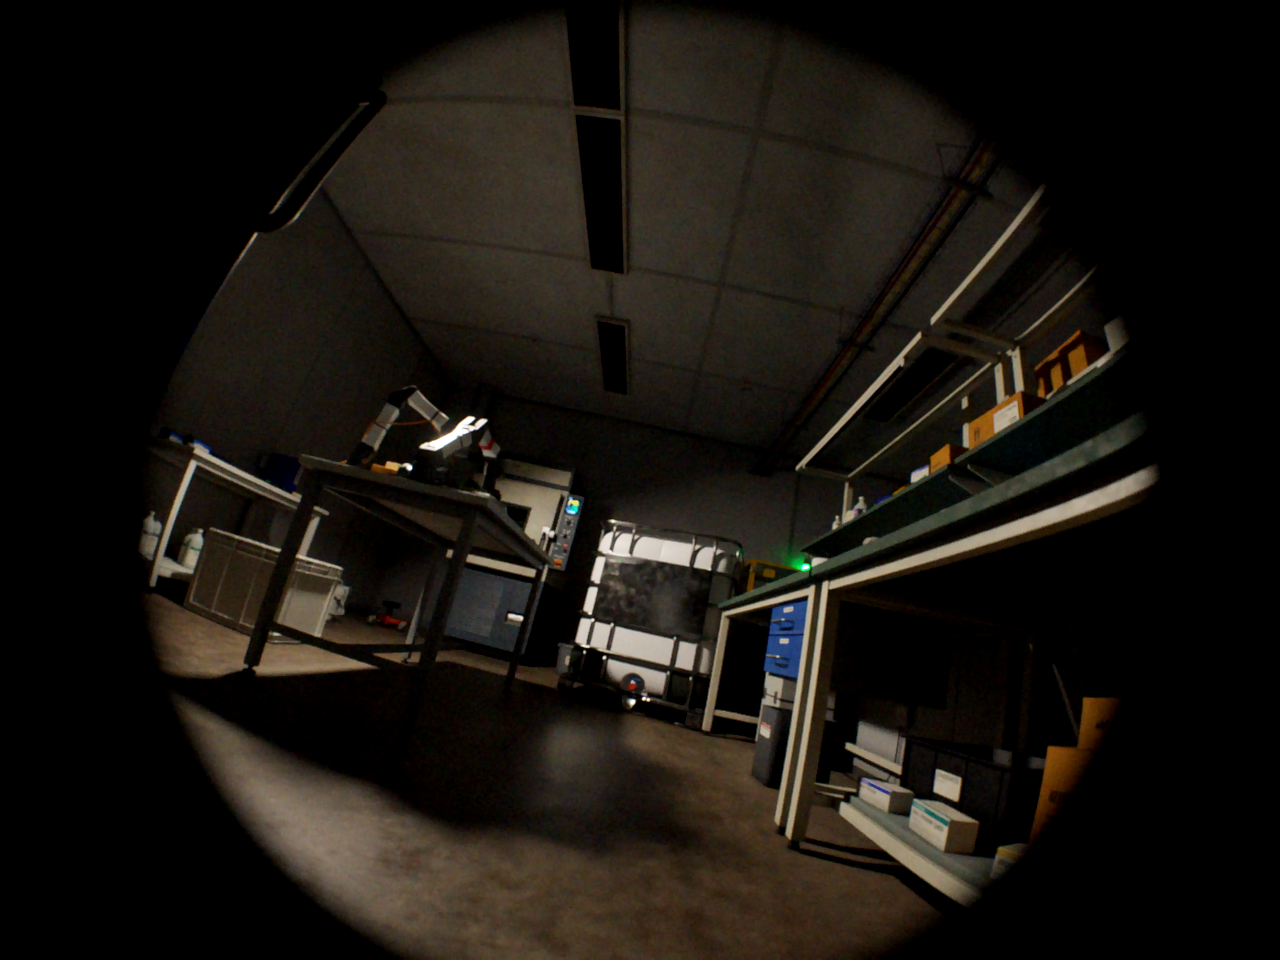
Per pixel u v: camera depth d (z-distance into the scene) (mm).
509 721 1799
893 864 1024
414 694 1343
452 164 2645
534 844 831
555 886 696
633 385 4825
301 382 3308
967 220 2247
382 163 2682
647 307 3634
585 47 1825
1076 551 687
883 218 2409
